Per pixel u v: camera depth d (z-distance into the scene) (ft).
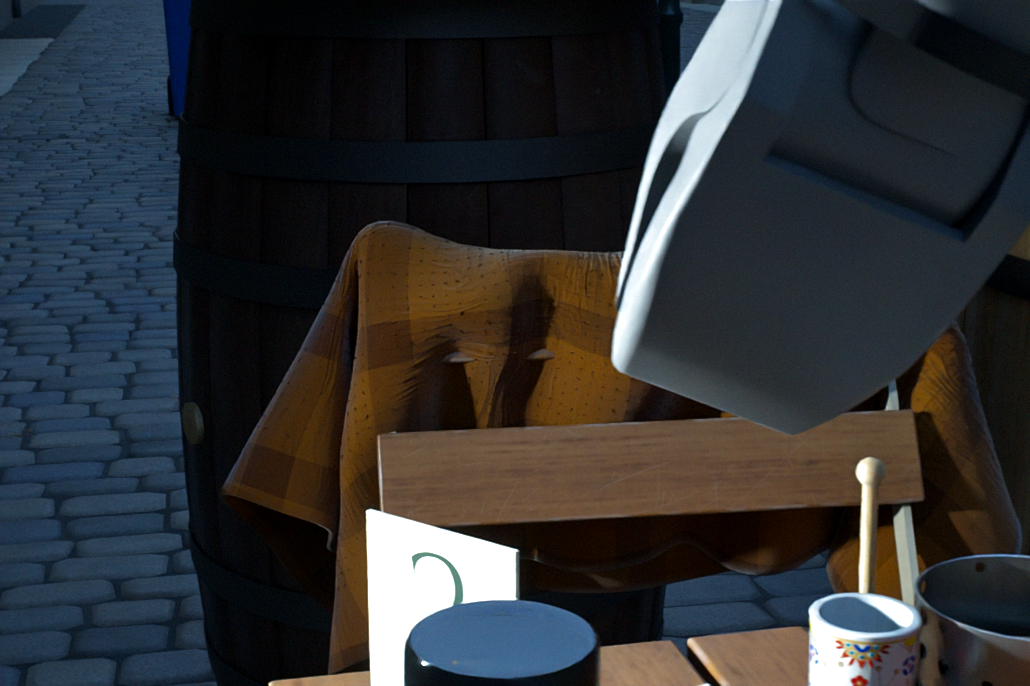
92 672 7.885
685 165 1.416
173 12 28.502
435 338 3.913
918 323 1.445
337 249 5.506
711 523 4.307
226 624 6.217
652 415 4.073
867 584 2.361
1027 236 5.656
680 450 3.991
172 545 9.496
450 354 3.971
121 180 22.679
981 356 5.952
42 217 19.862
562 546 4.227
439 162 5.422
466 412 4.068
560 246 5.600
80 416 11.992
